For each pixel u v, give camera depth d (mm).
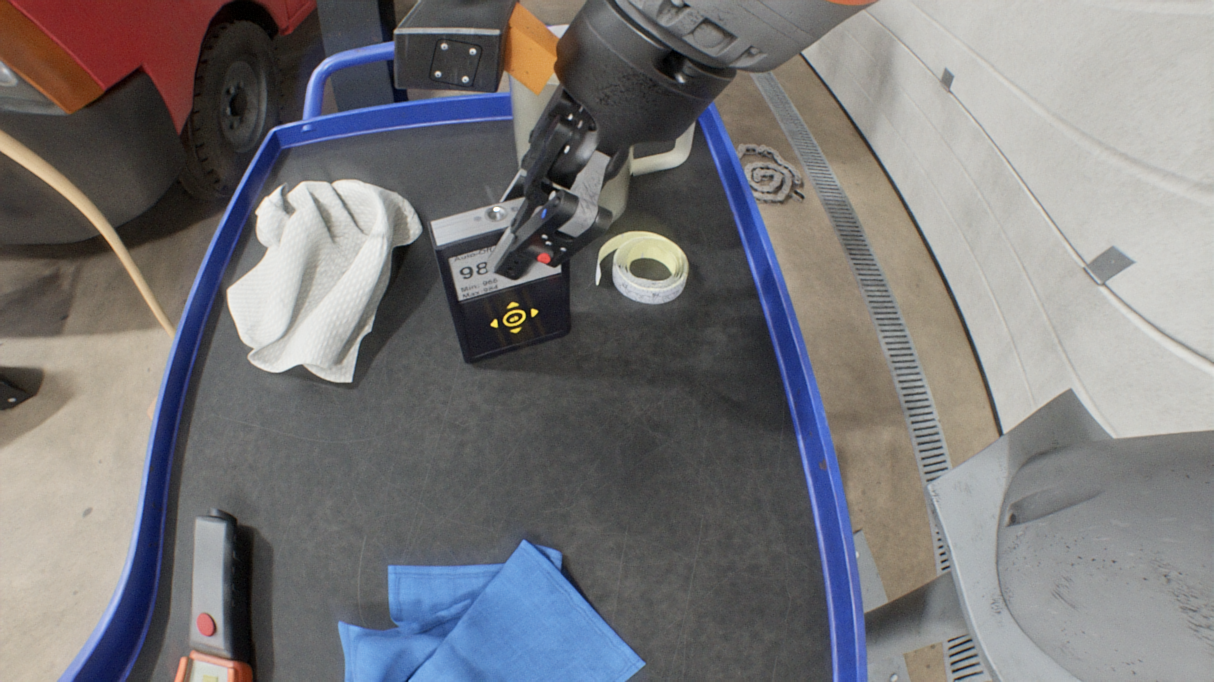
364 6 1335
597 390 400
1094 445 340
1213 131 769
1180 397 788
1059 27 951
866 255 1719
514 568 317
